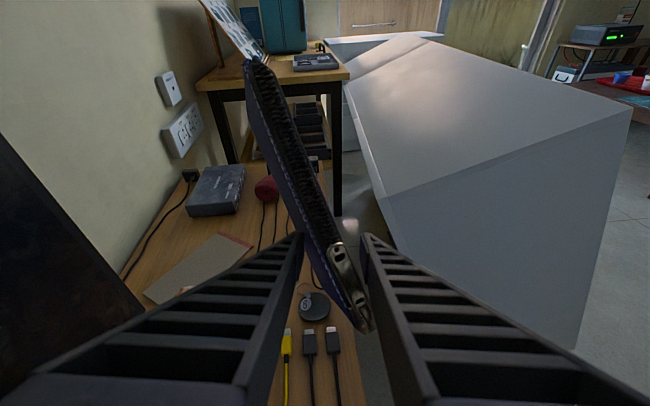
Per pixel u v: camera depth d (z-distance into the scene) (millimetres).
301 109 1980
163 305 65
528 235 480
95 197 515
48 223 268
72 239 293
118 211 573
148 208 679
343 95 1867
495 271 543
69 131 471
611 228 1301
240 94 1068
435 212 447
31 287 246
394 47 1118
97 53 554
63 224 284
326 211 103
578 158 385
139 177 654
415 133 533
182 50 968
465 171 399
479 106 501
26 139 397
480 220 458
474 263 528
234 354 52
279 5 1329
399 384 56
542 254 512
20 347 233
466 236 482
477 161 395
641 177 1626
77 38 507
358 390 351
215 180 730
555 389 50
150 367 54
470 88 567
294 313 445
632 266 1120
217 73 1081
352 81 1023
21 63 400
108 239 538
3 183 231
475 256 515
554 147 375
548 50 2253
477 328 59
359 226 1415
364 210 1520
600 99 376
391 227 469
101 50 566
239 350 52
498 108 469
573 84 1837
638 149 1900
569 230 473
